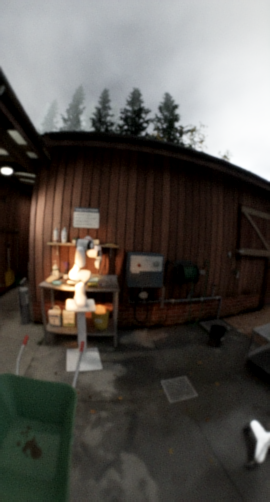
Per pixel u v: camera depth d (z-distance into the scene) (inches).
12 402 27.87
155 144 83.77
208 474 19.58
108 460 27.18
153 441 34.52
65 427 25.36
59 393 33.01
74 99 422.61
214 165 93.45
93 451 29.63
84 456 27.31
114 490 17.57
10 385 30.20
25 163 79.76
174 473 22.37
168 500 14.01
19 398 29.29
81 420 40.79
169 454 29.18
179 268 110.17
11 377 31.46
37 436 22.94
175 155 88.64
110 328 94.94
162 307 109.95
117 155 103.40
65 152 97.24
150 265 99.23
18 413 26.95
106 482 19.85
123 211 106.99
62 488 9.78
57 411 30.39
